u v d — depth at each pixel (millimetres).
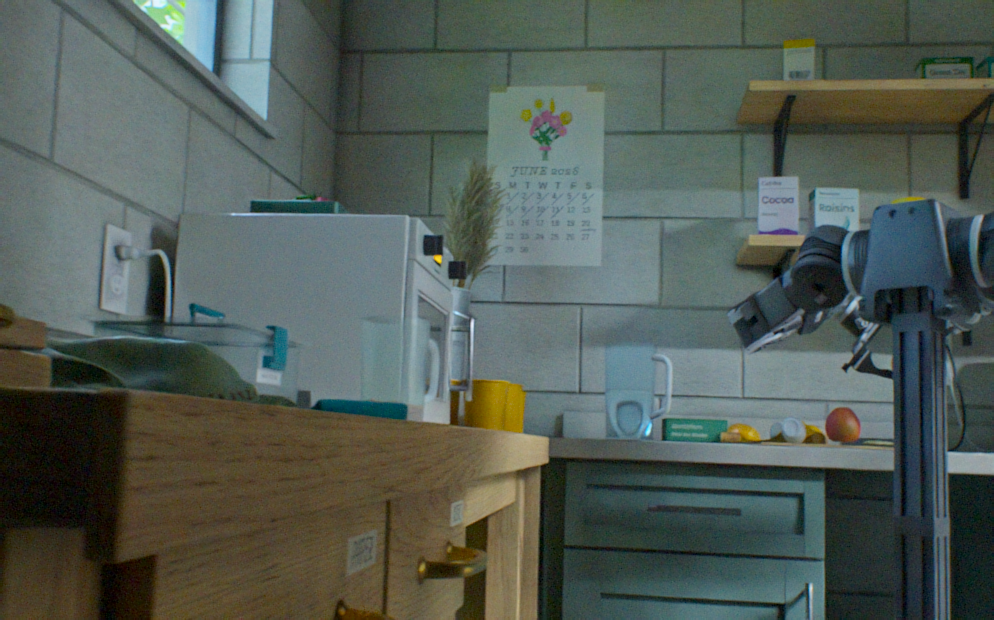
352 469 514
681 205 2474
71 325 1381
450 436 802
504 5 2589
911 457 1512
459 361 2275
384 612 698
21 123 1259
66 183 1362
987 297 1763
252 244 1566
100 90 1446
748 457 1806
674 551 1843
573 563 1845
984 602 2102
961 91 2194
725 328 2428
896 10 2457
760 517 1819
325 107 2516
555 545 1873
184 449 317
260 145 2077
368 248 1541
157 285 1632
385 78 2610
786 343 2405
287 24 2227
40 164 1301
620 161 2506
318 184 2470
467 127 2567
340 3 2630
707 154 2479
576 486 1859
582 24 2557
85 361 692
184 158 1723
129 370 721
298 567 504
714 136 2482
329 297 1540
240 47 2131
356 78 2621
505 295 2507
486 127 2560
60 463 283
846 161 2433
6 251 1233
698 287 2447
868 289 1554
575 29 2558
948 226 1499
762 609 1801
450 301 1848
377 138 2595
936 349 1521
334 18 2579
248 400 770
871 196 2417
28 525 283
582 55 2548
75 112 1381
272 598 467
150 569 350
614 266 2479
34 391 287
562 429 2453
